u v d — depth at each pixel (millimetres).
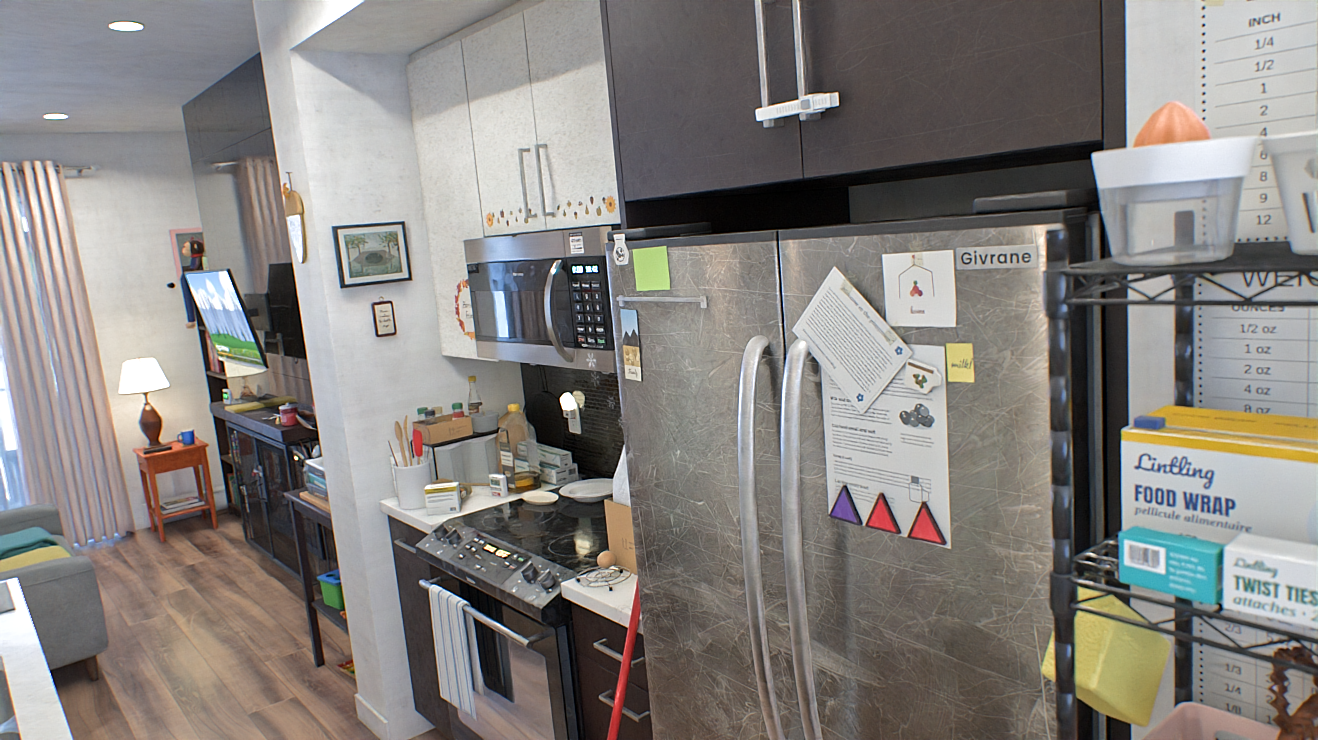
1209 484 838
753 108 1499
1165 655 965
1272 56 899
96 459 6163
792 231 1383
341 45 2986
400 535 3227
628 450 1817
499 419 3534
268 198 4491
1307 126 887
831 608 1452
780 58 1437
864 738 1442
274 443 4699
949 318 1191
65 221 6072
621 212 1820
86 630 4051
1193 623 1050
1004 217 1112
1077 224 1087
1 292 5884
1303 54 879
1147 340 1038
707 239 1528
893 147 1303
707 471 1630
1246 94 921
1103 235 1126
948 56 1213
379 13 2627
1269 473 799
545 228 2693
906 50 1261
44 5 3229
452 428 3256
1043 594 1159
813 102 1347
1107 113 1069
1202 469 840
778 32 1431
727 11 1507
